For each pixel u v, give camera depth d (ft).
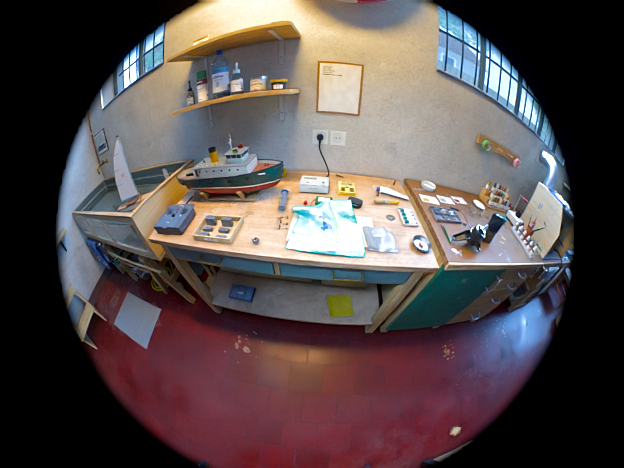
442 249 1.905
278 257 1.856
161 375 2.338
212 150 2.172
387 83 2.067
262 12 1.253
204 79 1.740
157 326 3.218
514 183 2.586
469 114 2.023
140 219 1.957
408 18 1.112
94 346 1.775
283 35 1.502
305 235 2.003
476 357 2.753
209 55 1.734
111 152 2.782
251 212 2.370
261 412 2.309
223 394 2.459
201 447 1.315
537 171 2.074
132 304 3.423
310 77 2.150
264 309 3.446
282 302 3.587
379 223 2.283
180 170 2.743
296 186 2.871
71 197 1.887
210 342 3.269
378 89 2.167
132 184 2.165
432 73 1.745
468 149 2.486
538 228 1.807
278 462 1.447
